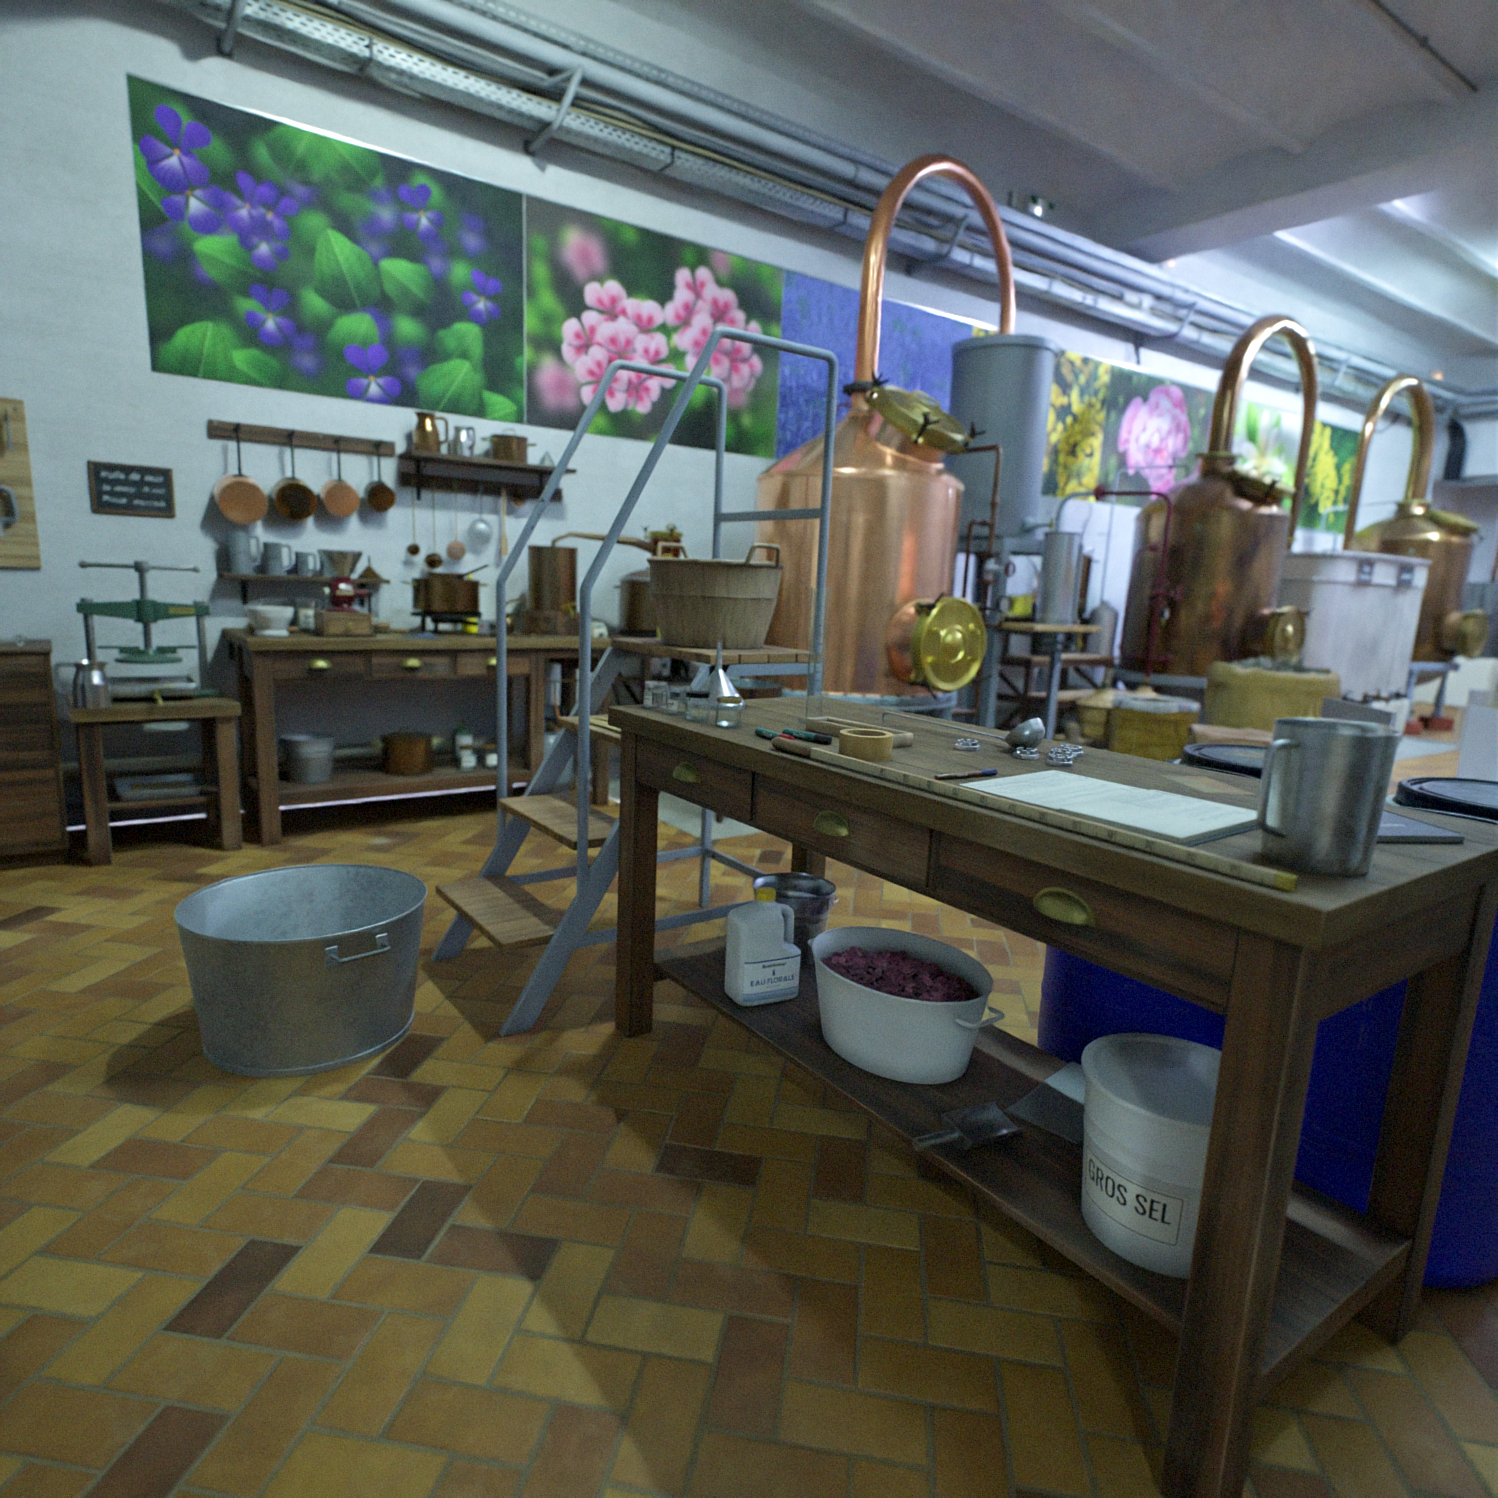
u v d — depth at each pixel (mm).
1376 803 1172
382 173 4420
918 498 4670
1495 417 11052
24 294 3772
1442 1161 1564
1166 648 7048
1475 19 4901
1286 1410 1458
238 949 2147
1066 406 7539
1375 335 10274
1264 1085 1147
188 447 4172
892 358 6406
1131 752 5934
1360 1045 1704
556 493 5136
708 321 5543
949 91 5726
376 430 4603
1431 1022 1513
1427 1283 1727
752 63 5410
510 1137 2051
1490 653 11778
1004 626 5691
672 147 4905
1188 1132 1377
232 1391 1409
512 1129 2080
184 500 4198
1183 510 6870
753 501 5960
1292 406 9552
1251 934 1145
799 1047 2086
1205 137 6226
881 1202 1891
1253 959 1146
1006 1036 2181
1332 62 5305
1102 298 7099
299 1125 2066
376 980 2309
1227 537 6758
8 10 3611
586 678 2434
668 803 5090
